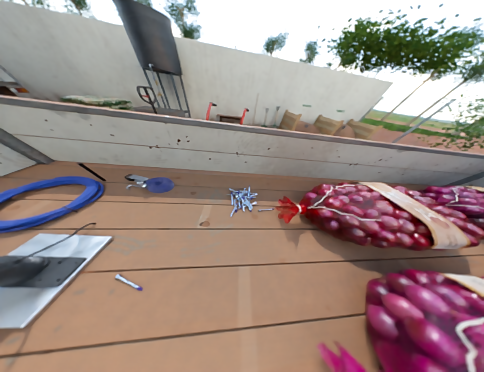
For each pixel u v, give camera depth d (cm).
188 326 25.7
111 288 28.8
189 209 50.0
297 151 63.6
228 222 47.4
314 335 27.0
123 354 22.2
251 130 52.2
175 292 29.7
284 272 36.1
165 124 49.0
